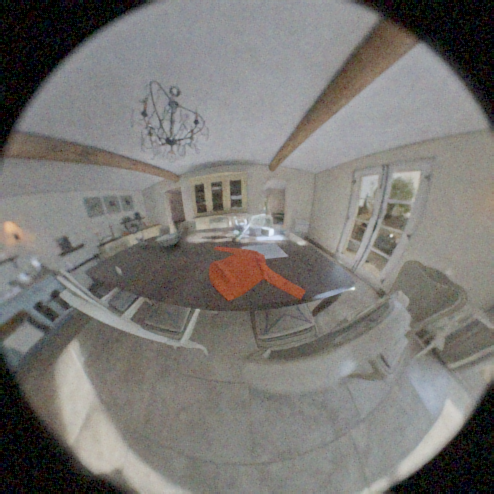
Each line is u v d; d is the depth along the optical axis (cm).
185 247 70.8
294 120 49.4
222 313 87.2
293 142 81.0
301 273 39.8
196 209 203.8
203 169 183.0
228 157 150.1
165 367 28.3
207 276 38.6
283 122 56.0
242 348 56.4
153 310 37.8
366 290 88.1
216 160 155.3
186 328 36.3
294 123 54.2
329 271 39.3
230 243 76.0
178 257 54.3
